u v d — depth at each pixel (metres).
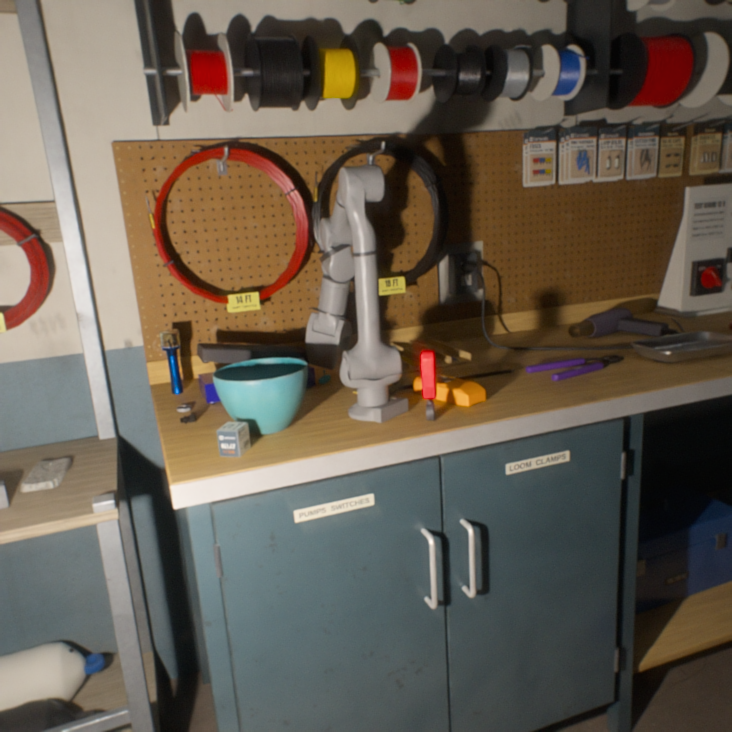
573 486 1.355
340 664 1.251
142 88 1.547
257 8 1.595
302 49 1.583
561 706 1.487
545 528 1.354
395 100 1.650
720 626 1.731
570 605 1.428
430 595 1.289
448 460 1.233
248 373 1.334
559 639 1.439
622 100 1.858
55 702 1.473
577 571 1.413
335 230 1.383
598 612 1.463
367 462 1.157
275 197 1.688
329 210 1.744
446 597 1.308
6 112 1.466
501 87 1.683
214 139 1.626
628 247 2.114
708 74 1.914
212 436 1.257
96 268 1.598
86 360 1.590
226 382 1.182
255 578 1.147
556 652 1.445
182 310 1.669
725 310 2.108
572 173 1.915
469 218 1.893
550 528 1.359
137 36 1.521
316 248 1.755
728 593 1.864
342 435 1.216
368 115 1.747
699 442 2.449
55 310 1.587
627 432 1.406
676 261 2.068
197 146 1.596
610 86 1.893
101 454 1.537
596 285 2.103
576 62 1.742
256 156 1.579
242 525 1.116
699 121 2.126
